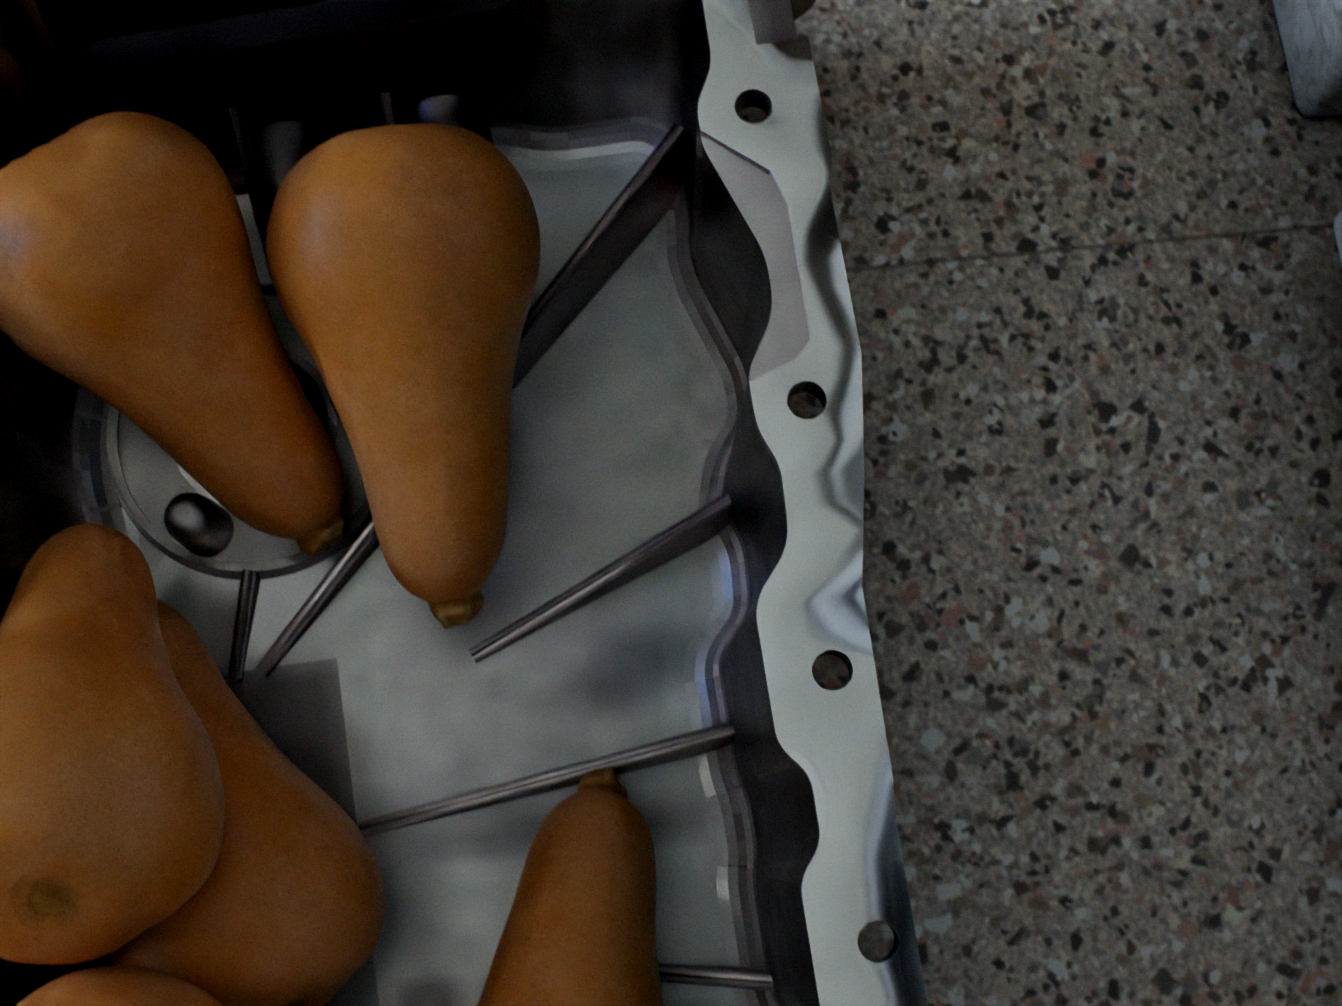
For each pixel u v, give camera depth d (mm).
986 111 472
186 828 322
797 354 356
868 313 460
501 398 402
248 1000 359
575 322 453
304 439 409
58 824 304
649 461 444
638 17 406
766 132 364
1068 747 434
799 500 346
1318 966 421
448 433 391
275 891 358
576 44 414
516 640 433
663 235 457
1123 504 448
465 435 393
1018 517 447
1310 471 449
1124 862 428
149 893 322
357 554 432
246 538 439
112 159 369
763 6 377
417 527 393
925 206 466
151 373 383
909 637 441
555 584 438
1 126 406
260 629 436
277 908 357
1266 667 438
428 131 389
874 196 467
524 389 449
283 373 406
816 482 347
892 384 455
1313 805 430
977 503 448
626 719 430
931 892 427
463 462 394
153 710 323
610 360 450
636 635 435
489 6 413
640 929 386
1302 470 449
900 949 327
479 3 413
